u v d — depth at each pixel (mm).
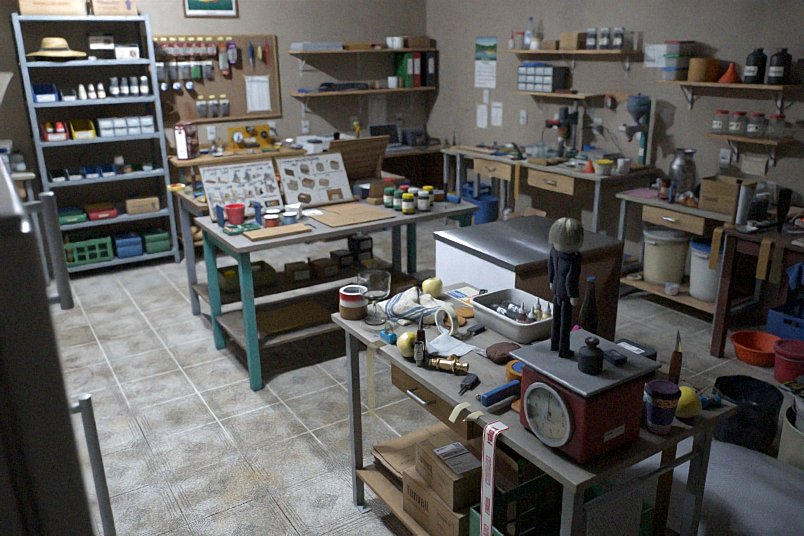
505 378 1909
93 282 5159
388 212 3825
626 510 1647
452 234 3007
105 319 4448
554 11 5285
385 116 6760
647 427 1655
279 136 6207
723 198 3873
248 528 2494
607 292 2898
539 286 2673
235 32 5746
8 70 4929
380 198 4036
